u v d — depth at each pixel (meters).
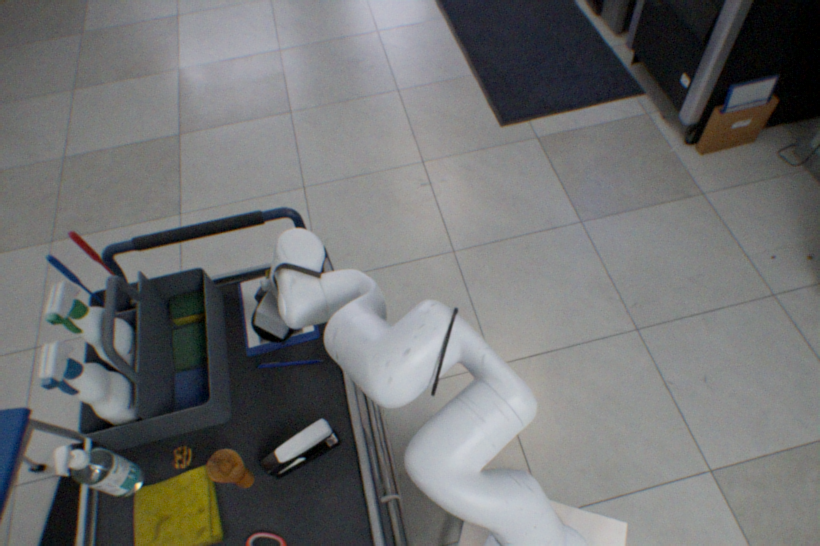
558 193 2.558
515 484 0.567
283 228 2.525
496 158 2.695
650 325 2.175
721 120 2.466
